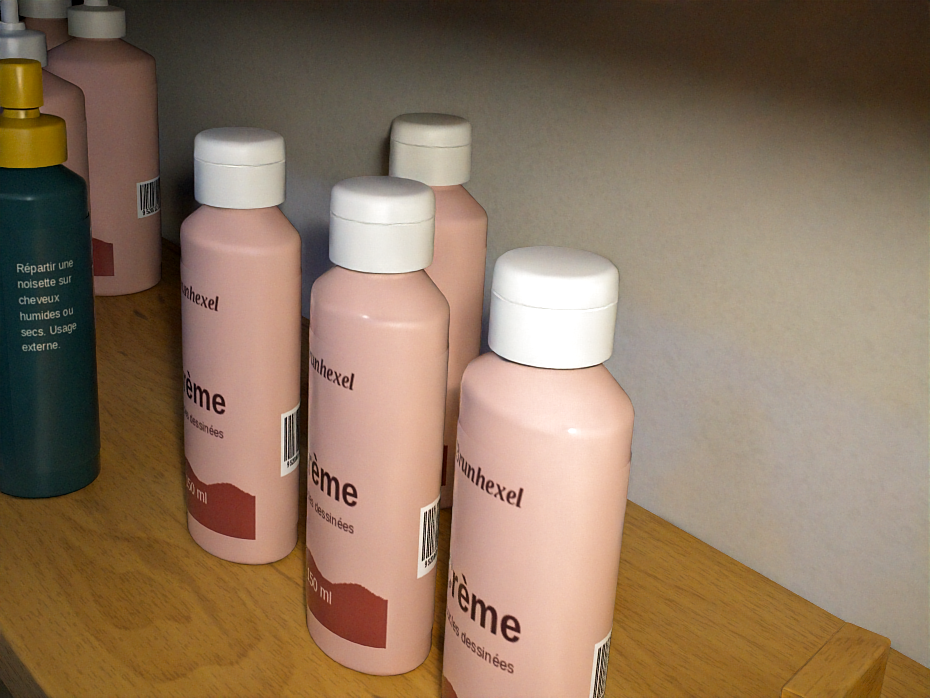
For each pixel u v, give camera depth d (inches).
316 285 15.70
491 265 23.81
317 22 27.16
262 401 17.93
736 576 19.45
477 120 23.39
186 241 17.75
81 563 18.71
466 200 19.56
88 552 19.02
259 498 18.45
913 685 17.01
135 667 16.39
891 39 16.35
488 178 23.43
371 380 15.00
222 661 16.62
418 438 15.31
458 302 19.60
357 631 16.25
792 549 19.15
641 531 20.64
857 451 17.89
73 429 20.29
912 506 17.32
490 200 23.50
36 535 19.40
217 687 16.09
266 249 17.21
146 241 30.13
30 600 17.71
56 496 20.51
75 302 19.69
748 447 19.50
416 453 15.37
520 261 12.48
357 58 26.18
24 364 19.56
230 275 17.30
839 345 17.82
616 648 17.43
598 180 21.12
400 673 16.47
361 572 15.93
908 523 17.42
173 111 33.49
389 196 14.70
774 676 17.02
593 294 12.15
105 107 28.44
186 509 20.45
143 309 29.38
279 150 17.43
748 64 18.24
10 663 16.90
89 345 20.24
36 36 23.98
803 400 18.50
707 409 20.05
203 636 17.13
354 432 15.34
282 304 17.58
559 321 12.14
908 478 17.29
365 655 16.34
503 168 23.04
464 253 19.36
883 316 17.17
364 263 14.88
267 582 18.51
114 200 29.23
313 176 28.39
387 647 16.24
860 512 18.03
